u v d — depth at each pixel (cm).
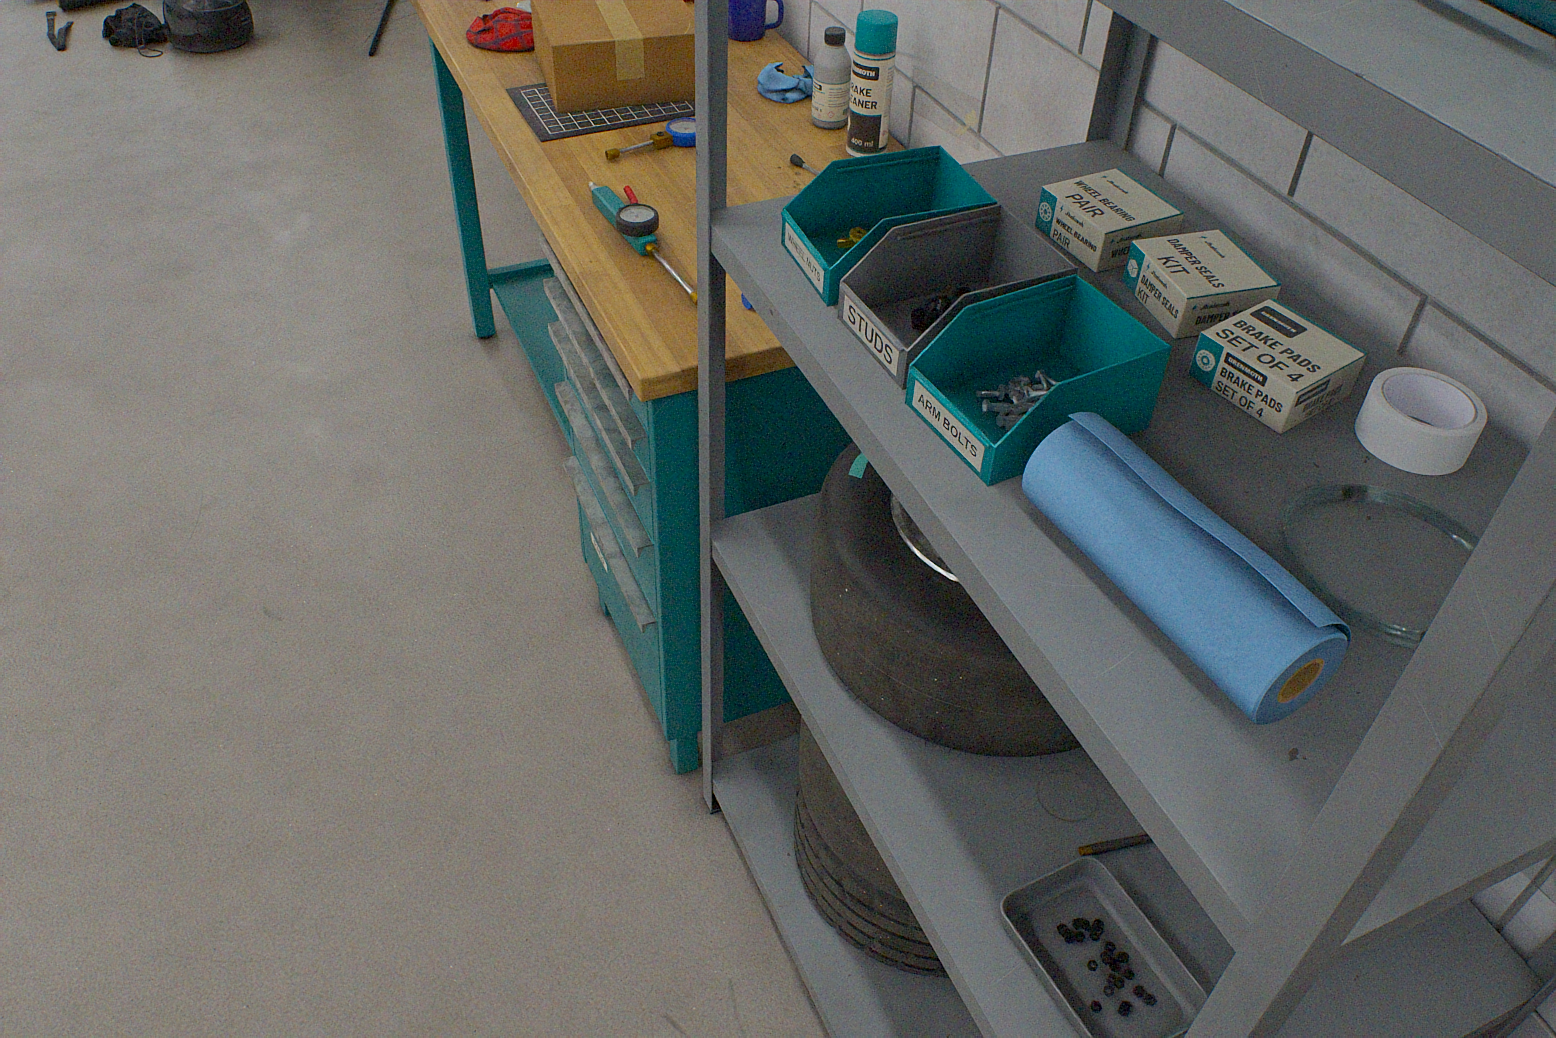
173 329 313.7
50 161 379.5
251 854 203.2
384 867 202.4
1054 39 162.4
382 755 218.9
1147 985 121.5
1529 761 84.4
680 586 184.3
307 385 297.7
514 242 349.4
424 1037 181.6
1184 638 87.0
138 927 192.7
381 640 238.7
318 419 288.2
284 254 341.6
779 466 176.4
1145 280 124.4
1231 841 79.1
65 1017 181.3
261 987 186.3
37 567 250.1
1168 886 130.3
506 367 305.3
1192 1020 118.5
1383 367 119.1
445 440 283.9
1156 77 145.1
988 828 135.1
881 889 165.6
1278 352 111.6
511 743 221.8
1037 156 149.7
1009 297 110.0
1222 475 106.2
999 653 128.6
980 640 129.0
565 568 254.7
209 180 372.2
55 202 360.6
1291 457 108.3
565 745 221.8
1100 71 147.3
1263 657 81.7
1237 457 108.1
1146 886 130.2
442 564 254.4
